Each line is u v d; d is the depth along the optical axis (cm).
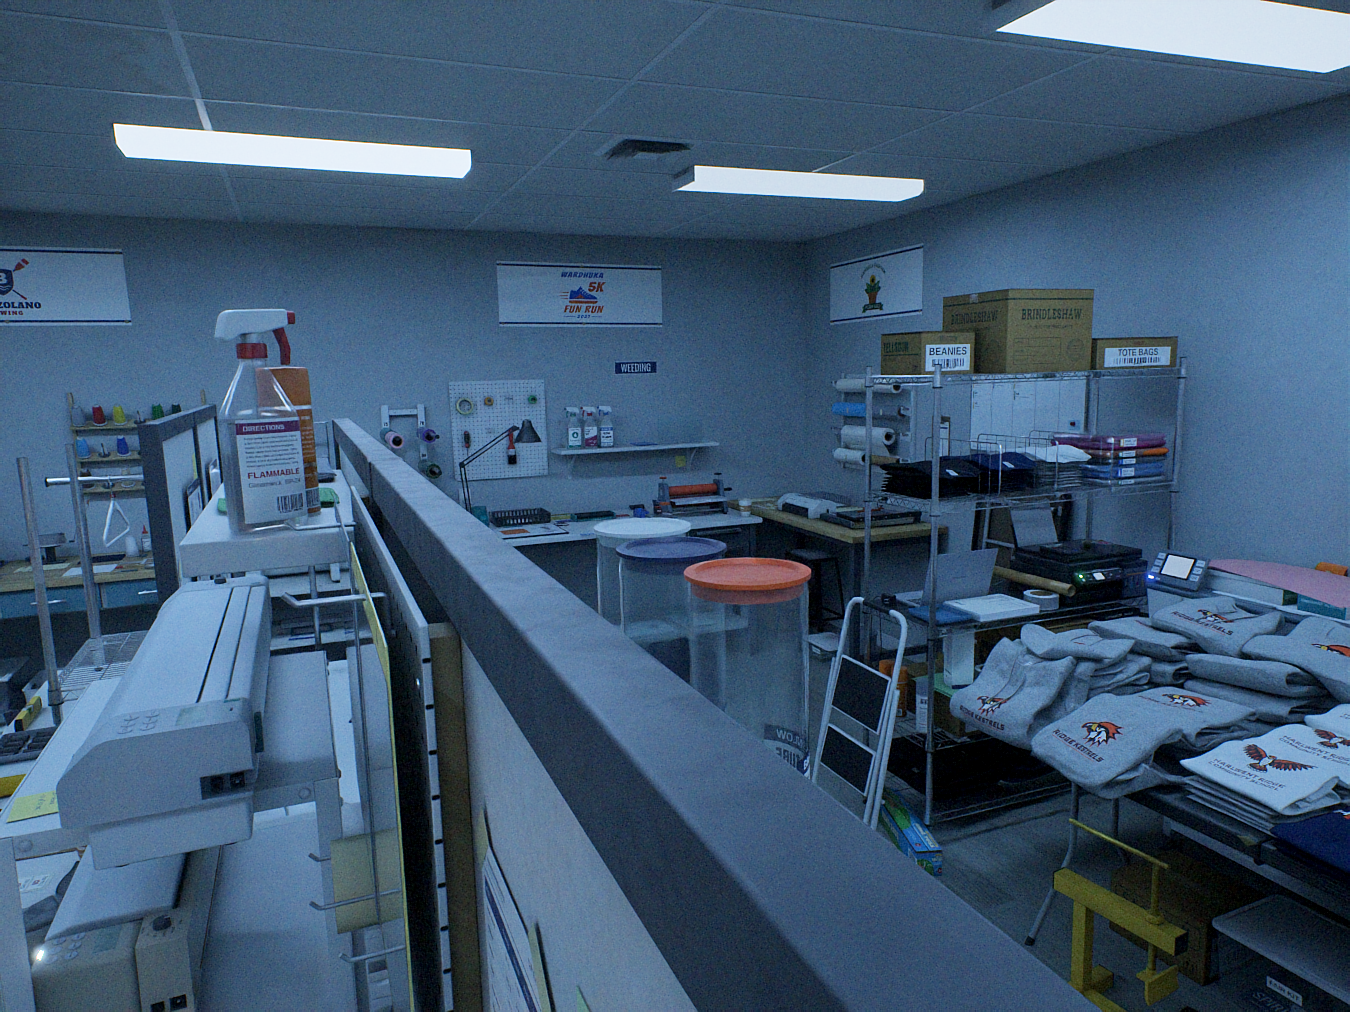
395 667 65.1
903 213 536.3
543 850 33.8
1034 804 383.2
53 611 444.8
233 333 108.5
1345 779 216.1
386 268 545.1
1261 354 350.2
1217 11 225.2
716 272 625.4
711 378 635.0
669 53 254.7
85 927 127.3
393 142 345.1
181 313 508.5
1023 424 464.8
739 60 262.0
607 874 26.0
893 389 547.1
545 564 608.2
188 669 128.7
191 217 497.3
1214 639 283.6
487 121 318.9
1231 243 357.7
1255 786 216.0
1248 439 357.6
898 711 363.1
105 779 104.4
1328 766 222.3
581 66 263.8
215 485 287.8
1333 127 321.2
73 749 138.0
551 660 27.9
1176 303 381.3
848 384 588.0
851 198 445.7
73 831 114.5
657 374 619.5
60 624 507.7
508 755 38.9
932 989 12.9
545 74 270.1
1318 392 332.3
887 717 345.5
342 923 103.1
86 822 104.3
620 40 243.9
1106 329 414.6
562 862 31.1
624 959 25.1
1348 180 318.0
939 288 517.6
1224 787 224.6
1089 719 254.0
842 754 367.5
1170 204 380.4
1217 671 271.0
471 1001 52.6
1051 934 297.2
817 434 652.6
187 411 253.4
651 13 226.1
